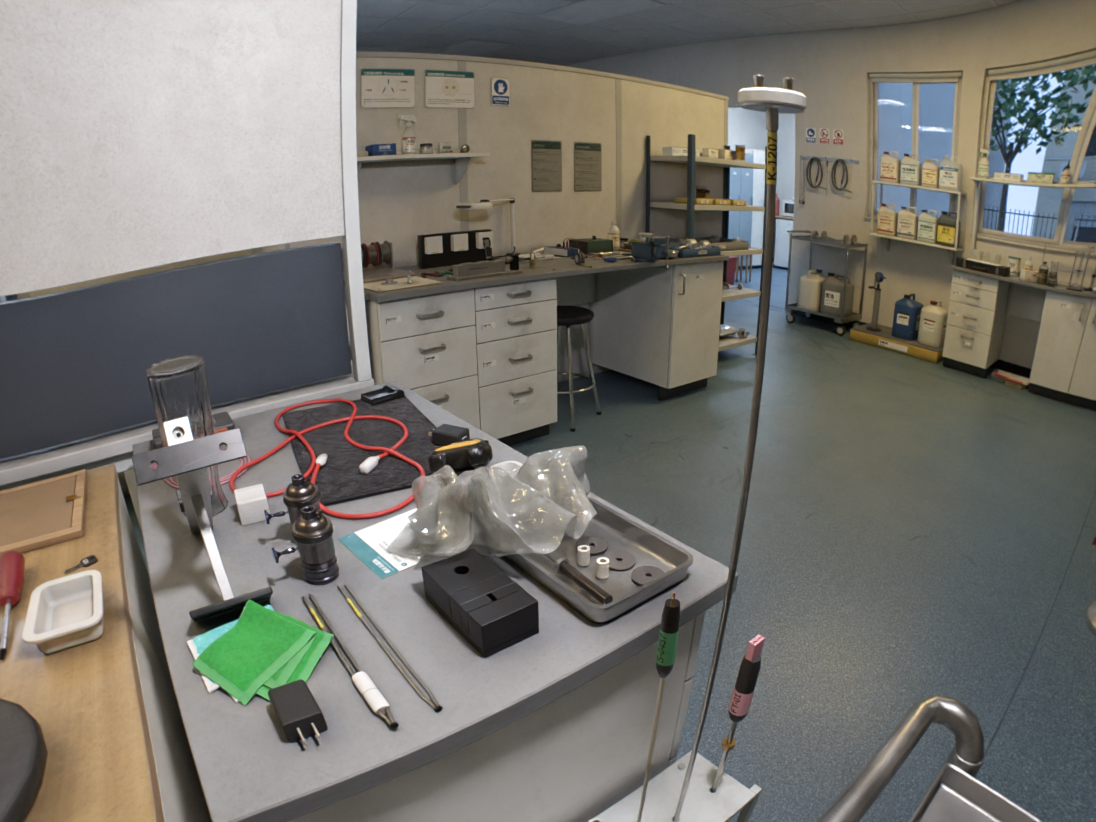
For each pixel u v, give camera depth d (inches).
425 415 42.57
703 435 127.64
